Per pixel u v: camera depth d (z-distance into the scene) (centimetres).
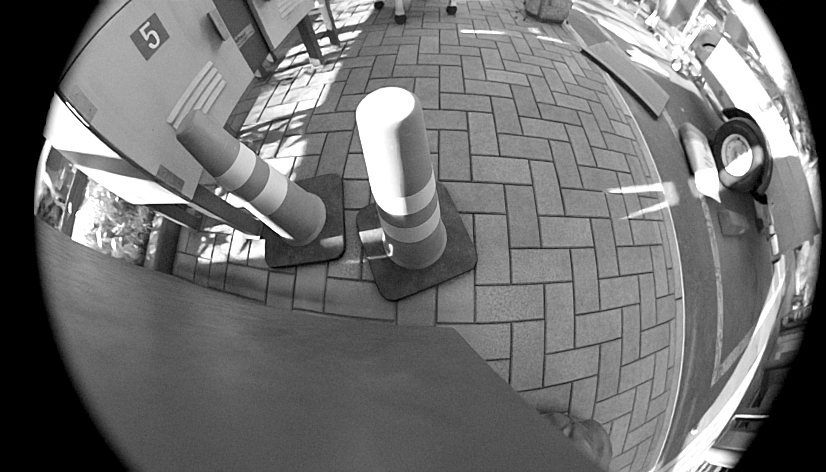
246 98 87.7
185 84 24.7
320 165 70.7
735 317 42.4
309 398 8.9
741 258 54.0
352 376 13.7
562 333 52.7
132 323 6.3
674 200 67.0
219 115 37.4
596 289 56.4
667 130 82.9
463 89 83.1
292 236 54.9
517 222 63.9
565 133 76.1
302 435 5.5
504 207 65.4
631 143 76.6
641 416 38.4
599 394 44.8
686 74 129.9
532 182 69.0
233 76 38.2
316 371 13.3
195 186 33.6
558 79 88.5
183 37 18.9
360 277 59.2
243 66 40.5
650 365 45.5
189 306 20.2
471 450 5.8
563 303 55.6
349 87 84.2
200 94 29.8
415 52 92.8
